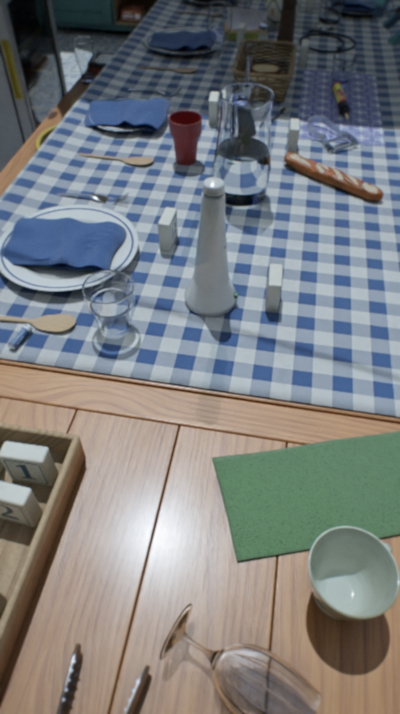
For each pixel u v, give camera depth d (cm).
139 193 109.8
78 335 82.2
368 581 55.1
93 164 117.5
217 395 75.3
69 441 64.6
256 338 82.2
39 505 60.5
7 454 60.2
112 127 127.0
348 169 117.4
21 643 53.5
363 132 129.4
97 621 54.9
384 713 49.8
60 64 228.1
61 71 230.0
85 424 71.4
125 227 98.3
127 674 51.7
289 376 77.1
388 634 54.4
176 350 80.3
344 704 50.3
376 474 66.4
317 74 153.9
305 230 101.6
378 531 61.5
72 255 90.5
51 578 57.8
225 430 71.1
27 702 50.1
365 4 194.8
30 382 76.1
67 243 92.4
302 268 93.9
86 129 127.4
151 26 177.7
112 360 78.8
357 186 108.5
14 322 83.8
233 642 53.8
